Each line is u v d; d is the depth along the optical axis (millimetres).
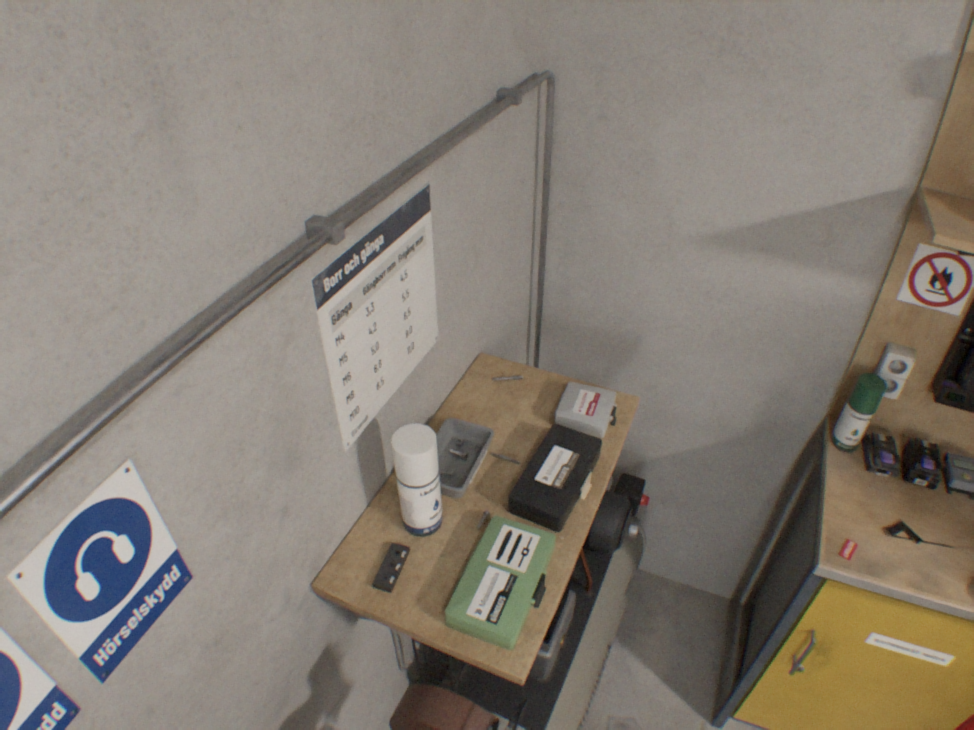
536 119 1341
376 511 1067
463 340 1289
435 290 1099
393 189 818
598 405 1213
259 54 589
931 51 1016
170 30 488
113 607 588
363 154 801
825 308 1401
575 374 1837
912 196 1179
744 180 1319
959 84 1015
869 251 1283
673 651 1986
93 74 438
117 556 581
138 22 458
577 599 1561
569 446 1121
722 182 1343
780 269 1397
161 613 657
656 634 2035
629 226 1500
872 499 1330
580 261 1614
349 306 862
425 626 906
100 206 479
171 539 649
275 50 607
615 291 1621
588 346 1759
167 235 552
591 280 1632
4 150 392
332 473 942
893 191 1192
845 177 1221
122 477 567
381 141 830
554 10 1268
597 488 1101
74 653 550
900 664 1327
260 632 861
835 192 1247
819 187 1256
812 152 1223
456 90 980
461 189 1095
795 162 1250
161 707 692
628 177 1430
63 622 532
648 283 1567
